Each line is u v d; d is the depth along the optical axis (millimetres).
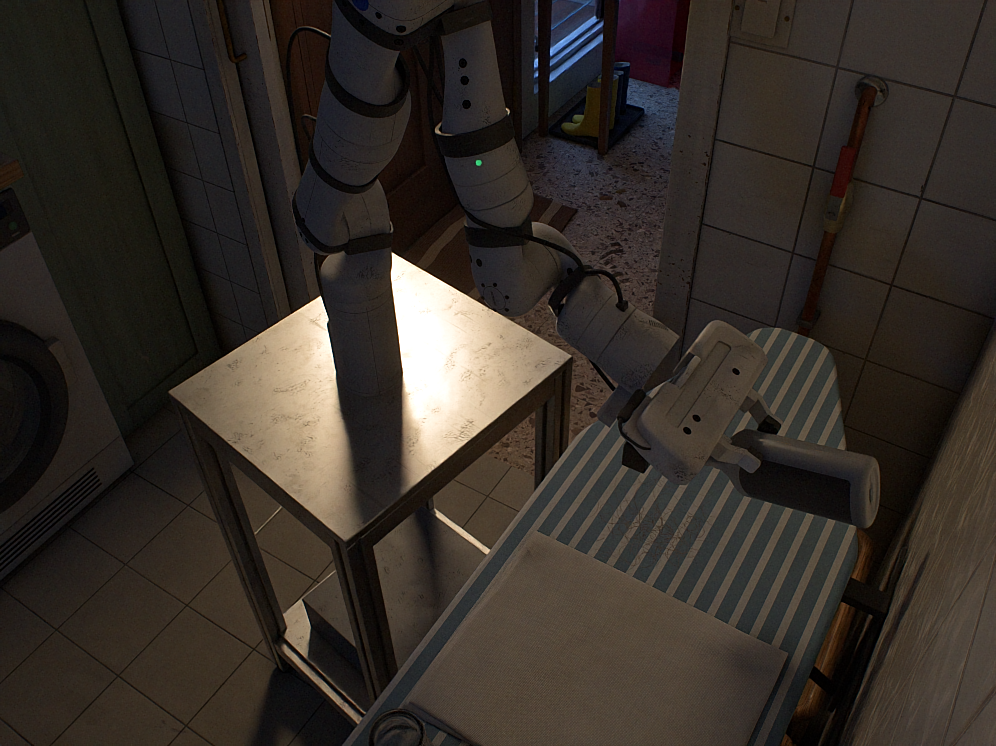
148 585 2020
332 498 1172
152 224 2173
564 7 4278
